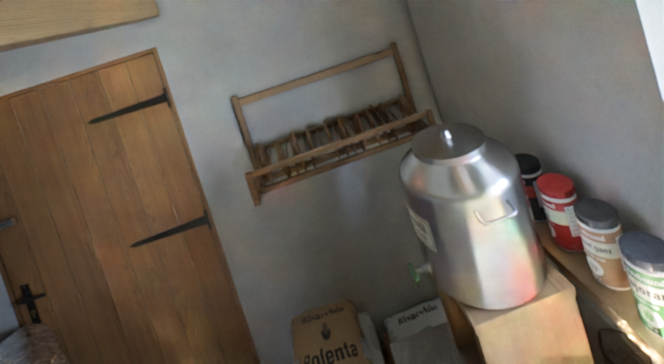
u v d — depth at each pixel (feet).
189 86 5.874
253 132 5.970
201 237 5.931
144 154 5.836
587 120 2.905
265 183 5.979
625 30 2.340
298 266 6.068
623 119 2.565
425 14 5.470
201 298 5.948
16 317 5.715
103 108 5.773
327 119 6.064
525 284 2.631
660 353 2.259
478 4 3.949
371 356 5.151
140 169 5.835
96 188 5.785
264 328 6.040
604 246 2.673
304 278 6.079
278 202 6.022
